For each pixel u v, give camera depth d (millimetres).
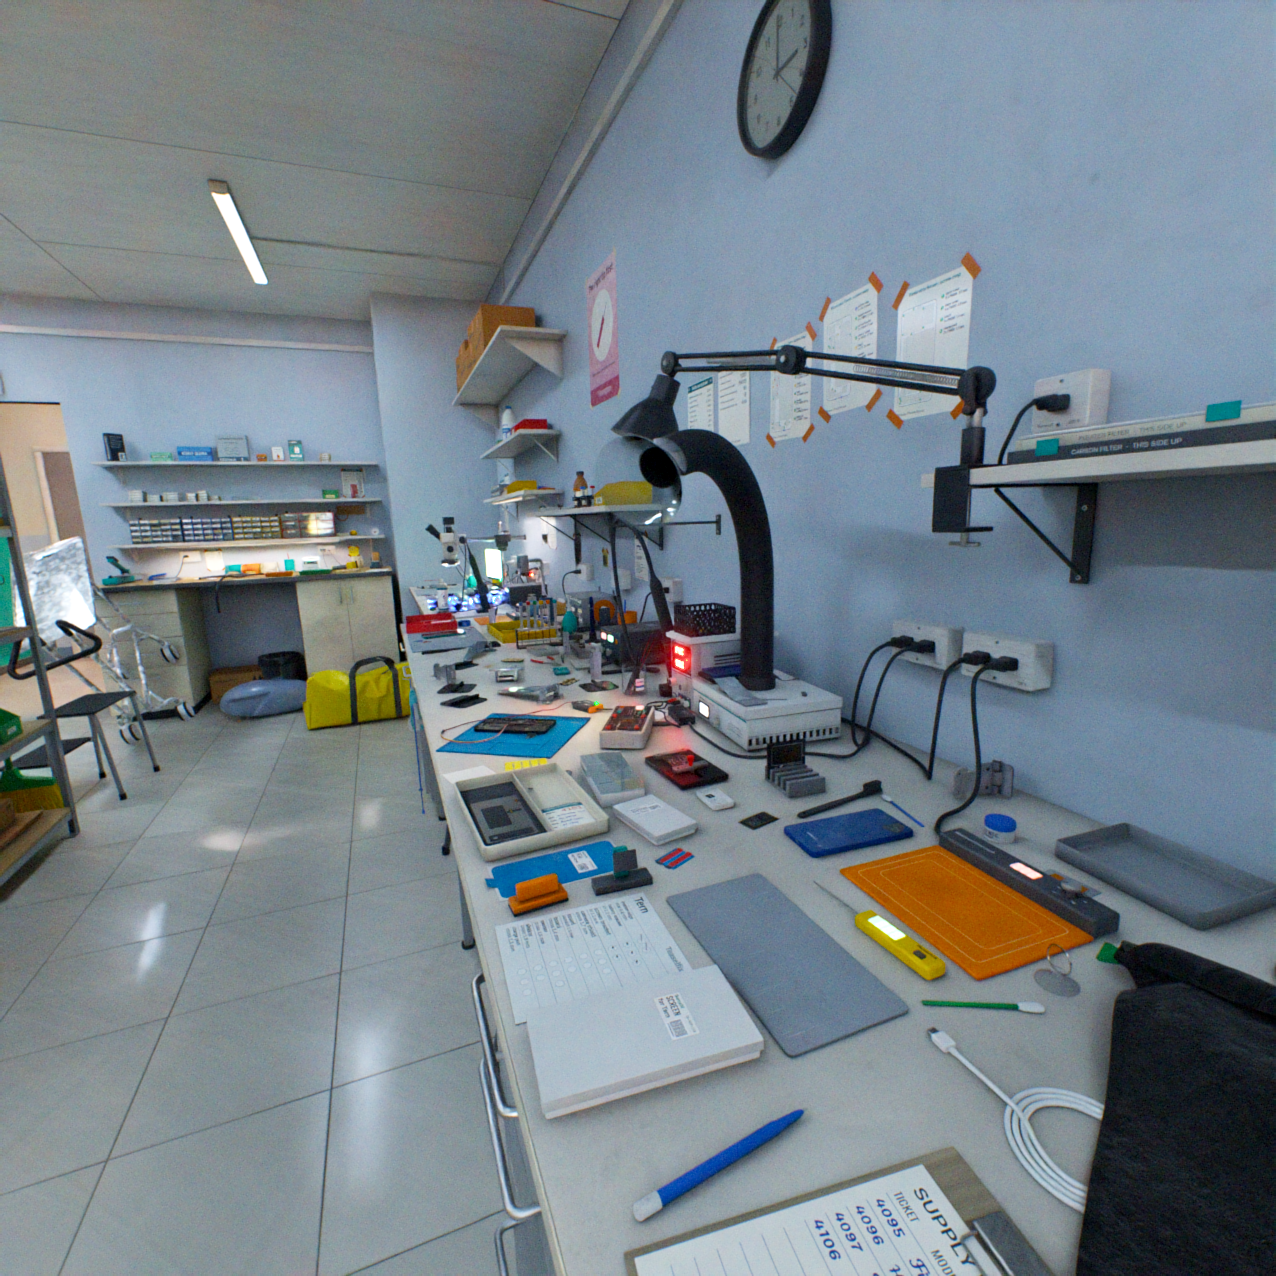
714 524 1782
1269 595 681
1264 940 625
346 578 4513
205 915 2058
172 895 2179
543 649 2166
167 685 4219
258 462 4563
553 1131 455
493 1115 653
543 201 2980
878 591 1218
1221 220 687
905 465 1126
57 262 3636
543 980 603
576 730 1311
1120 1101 450
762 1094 478
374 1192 1182
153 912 2084
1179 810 781
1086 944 629
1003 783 955
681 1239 381
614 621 2605
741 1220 391
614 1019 532
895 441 1142
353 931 1950
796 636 1477
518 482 3513
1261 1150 397
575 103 2409
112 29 1981
